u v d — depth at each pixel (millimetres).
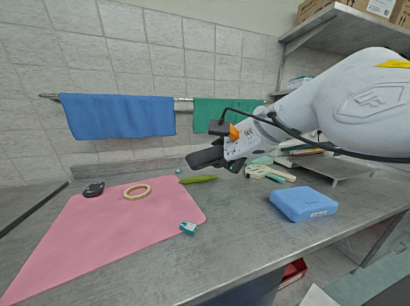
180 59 634
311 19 576
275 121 158
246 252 319
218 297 330
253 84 796
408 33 674
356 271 889
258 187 595
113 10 508
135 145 711
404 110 71
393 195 539
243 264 294
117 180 655
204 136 818
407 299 753
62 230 374
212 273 278
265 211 451
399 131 72
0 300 235
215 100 665
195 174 719
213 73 703
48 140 590
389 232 702
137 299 239
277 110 178
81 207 465
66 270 280
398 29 643
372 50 116
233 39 674
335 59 919
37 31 469
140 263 296
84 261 297
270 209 461
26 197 524
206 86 716
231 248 329
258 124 215
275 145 215
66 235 359
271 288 427
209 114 674
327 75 138
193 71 670
